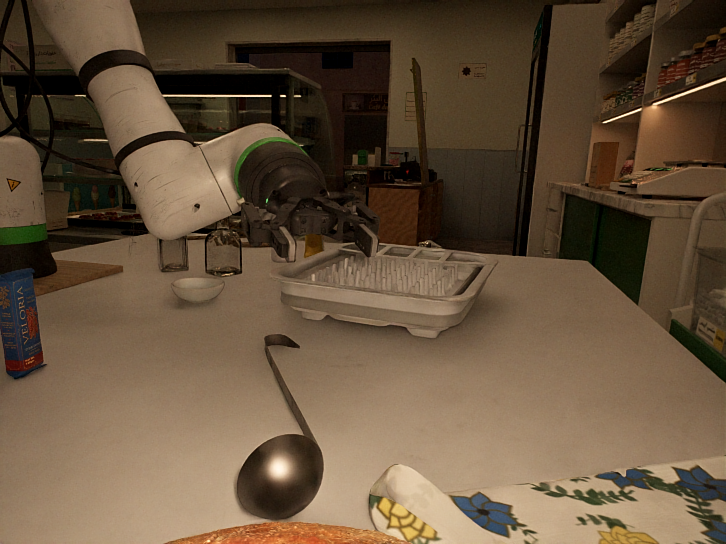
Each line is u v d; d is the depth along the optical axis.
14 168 0.864
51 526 0.325
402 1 6.510
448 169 6.877
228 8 7.064
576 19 3.103
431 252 0.984
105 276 0.998
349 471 0.394
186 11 7.266
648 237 1.401
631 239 1.551
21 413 0.464
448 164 6.864
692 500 0.369
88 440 0.424
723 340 0.934
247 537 0.185
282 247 0.455
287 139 0.640
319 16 6.856
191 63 2.015
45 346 0.627
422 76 6.710
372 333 0.716
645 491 0.378
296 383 0.547
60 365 0.572
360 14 6.730
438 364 0.612
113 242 1.389
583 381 0.577
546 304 0.901
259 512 0.320
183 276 1.020
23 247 0.894
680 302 1.152
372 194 4.359
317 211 0.529
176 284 0.849
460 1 6.420
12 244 0.880
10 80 2.084
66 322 0.719
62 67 2.073
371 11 6.690
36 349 0.549
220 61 7.302
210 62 7.339
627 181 1.624
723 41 1.482
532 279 1.101
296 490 0.317
